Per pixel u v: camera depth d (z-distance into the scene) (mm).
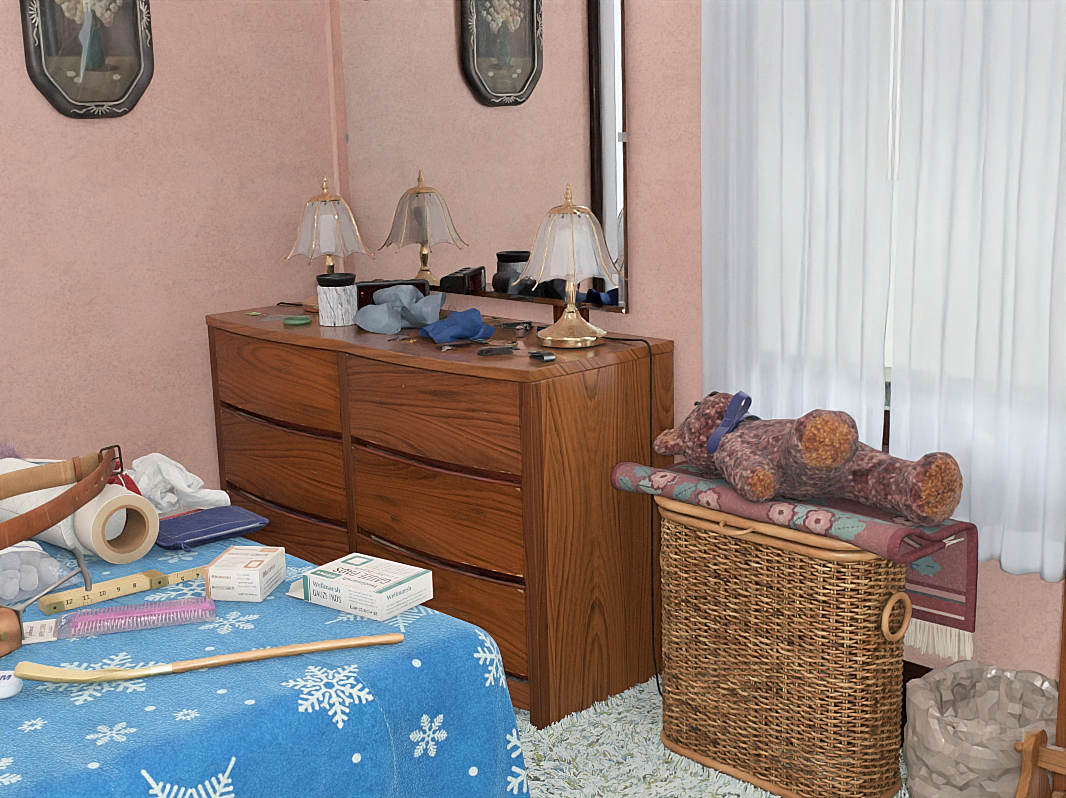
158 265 3635
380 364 3133
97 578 2140
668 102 3050
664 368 3115
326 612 1966
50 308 3443
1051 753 1955
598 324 3324
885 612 2511
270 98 3805
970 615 2591
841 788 2585
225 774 1591
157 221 3616
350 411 3279
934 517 2459
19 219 3357
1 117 3293
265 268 3868
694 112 3002
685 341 3132
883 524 2412
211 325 3703
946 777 2293
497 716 1880
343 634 1879
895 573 2555
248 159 3782
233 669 1771
